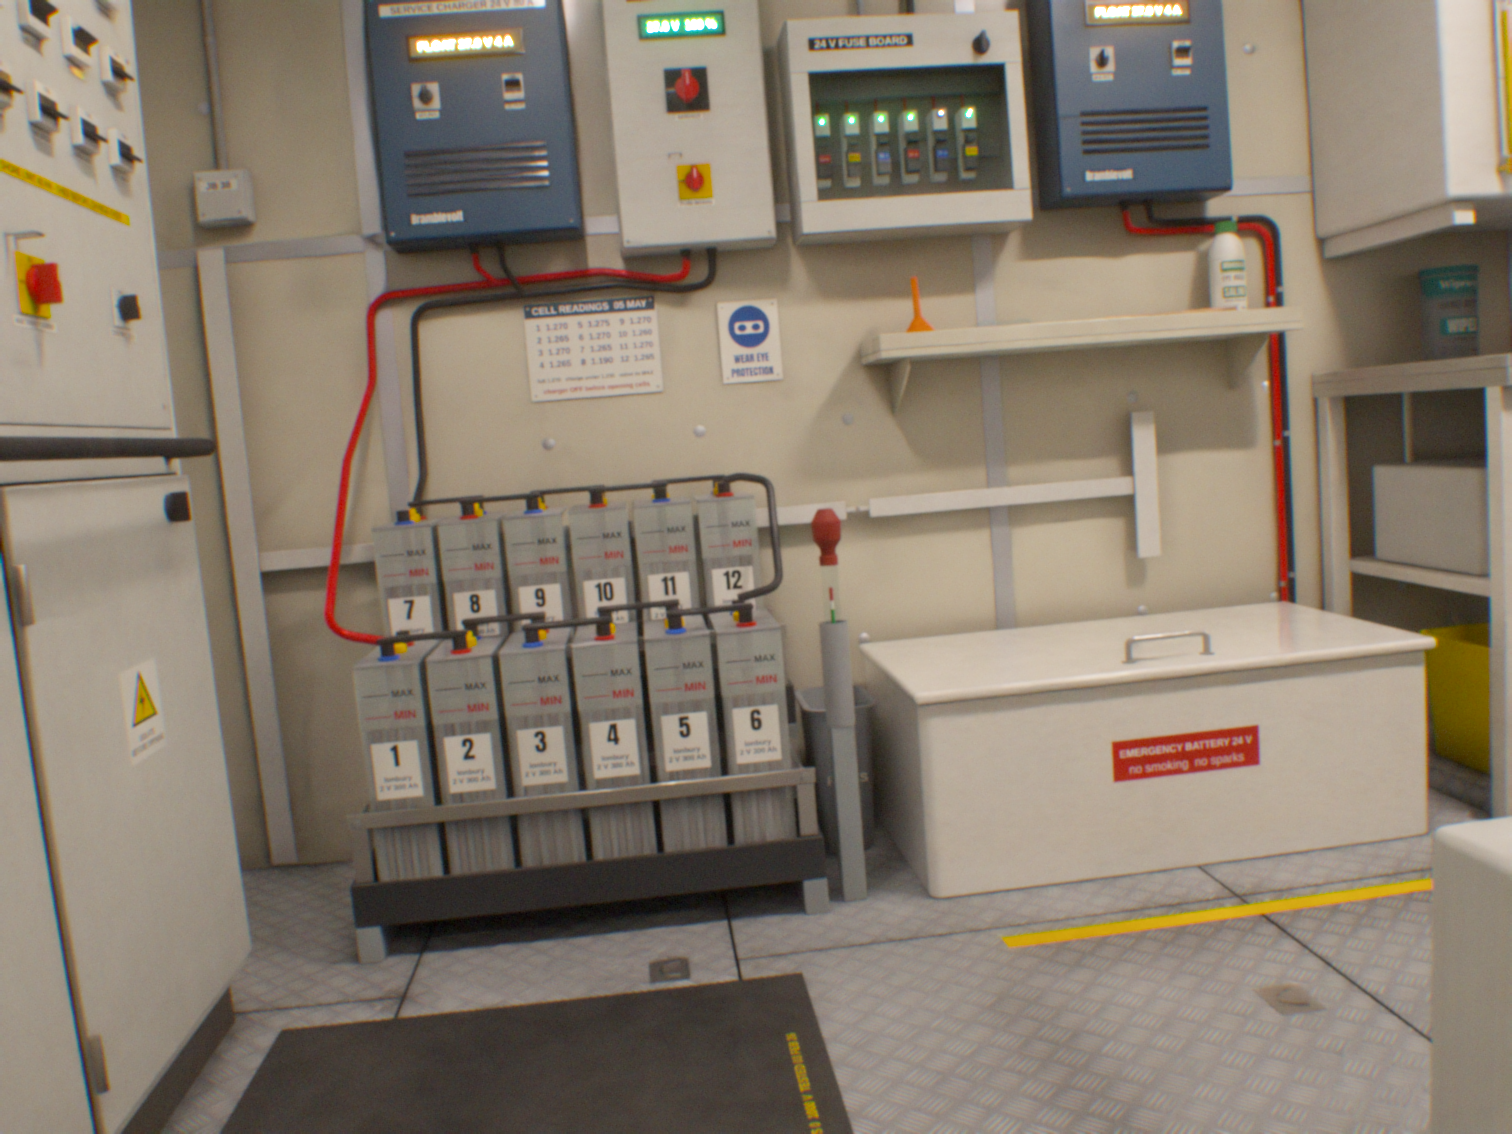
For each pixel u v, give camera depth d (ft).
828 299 8.185
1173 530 8.570
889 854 7.524
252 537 7.815
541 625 6.536
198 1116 4.985
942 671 7.100
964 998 5.548
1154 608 8.612
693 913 6.836
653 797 6.571
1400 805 6.952
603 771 6.565
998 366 8.328
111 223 5.009
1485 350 8.670
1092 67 7.761
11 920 3.664
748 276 8.120
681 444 8.185
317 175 7.793
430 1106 4.935
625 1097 4.902
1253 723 6.812
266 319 7.850
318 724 8.132
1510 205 7.342
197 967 5.097
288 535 7.995
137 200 5.310
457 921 6.981
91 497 4.521
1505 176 6.991
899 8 8.042
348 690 8.130
